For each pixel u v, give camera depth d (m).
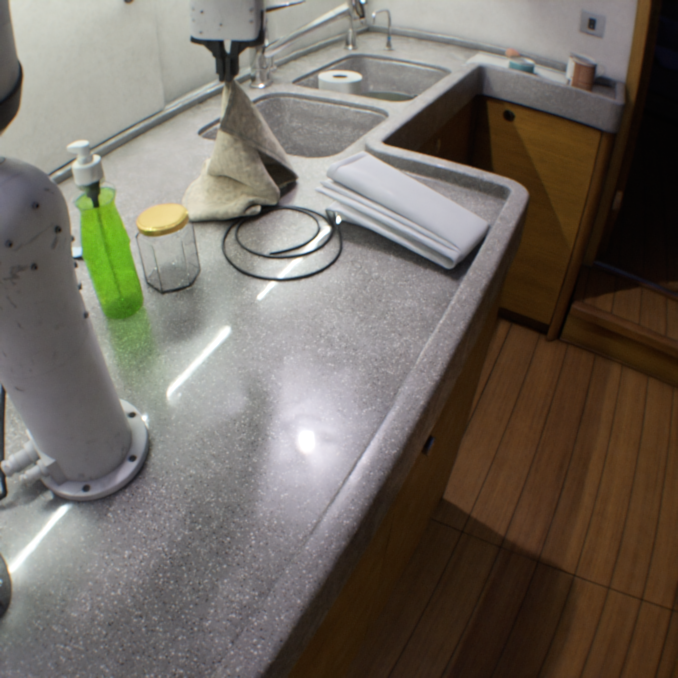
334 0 1.570
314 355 0.625
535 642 1.198
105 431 0.478
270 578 0.443
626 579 1.287
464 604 1.295
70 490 0.490
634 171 2.659
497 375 1.847
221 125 0.747
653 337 1.709
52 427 0.438
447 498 1.523
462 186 0.897
